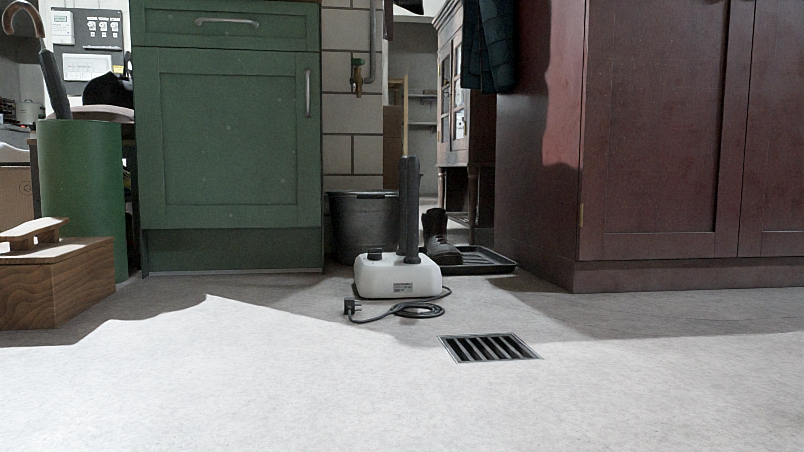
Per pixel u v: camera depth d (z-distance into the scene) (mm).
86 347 1007
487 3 1768
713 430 695
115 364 920
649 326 1155
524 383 845
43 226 1240
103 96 1946
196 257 1693
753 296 1432
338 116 2051
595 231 1417
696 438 674
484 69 1906
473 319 1203
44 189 1477
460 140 2453
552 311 1273
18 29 7793
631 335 1092
